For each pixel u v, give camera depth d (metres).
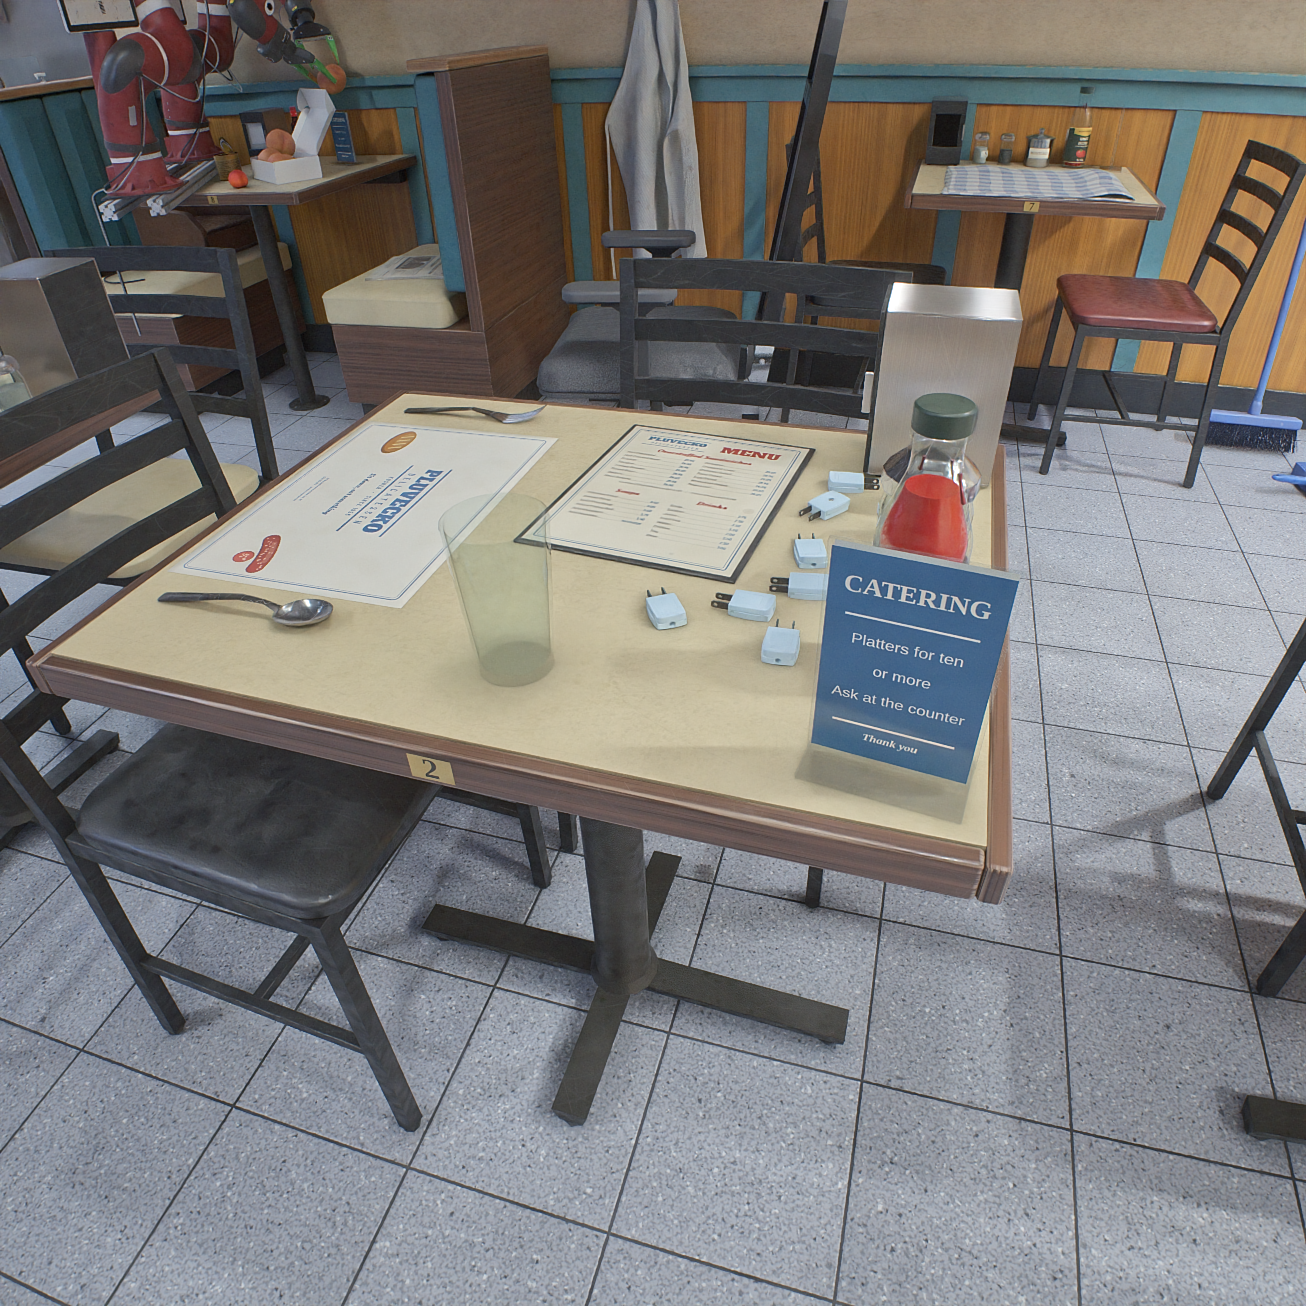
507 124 2.537
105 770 1.670
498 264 2.625
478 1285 0.971
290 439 2.924
